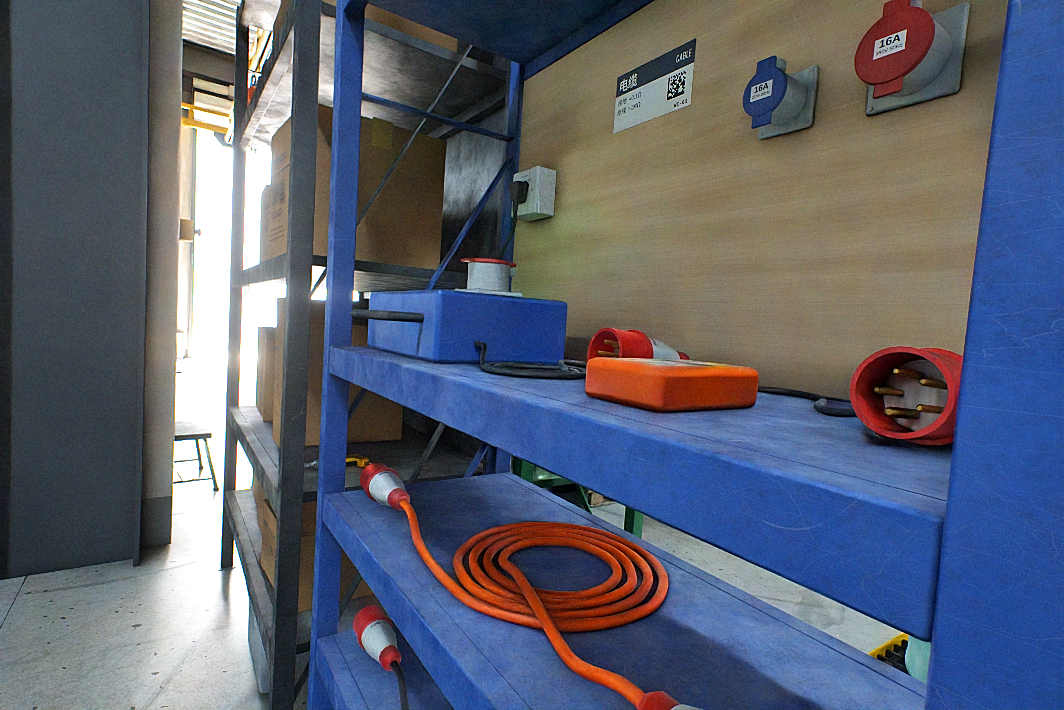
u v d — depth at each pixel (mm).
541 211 1010
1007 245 185
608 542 815
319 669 967
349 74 936
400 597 650
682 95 773
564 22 957
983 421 189
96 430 1966
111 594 1810
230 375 1977
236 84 1909
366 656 948
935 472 273
